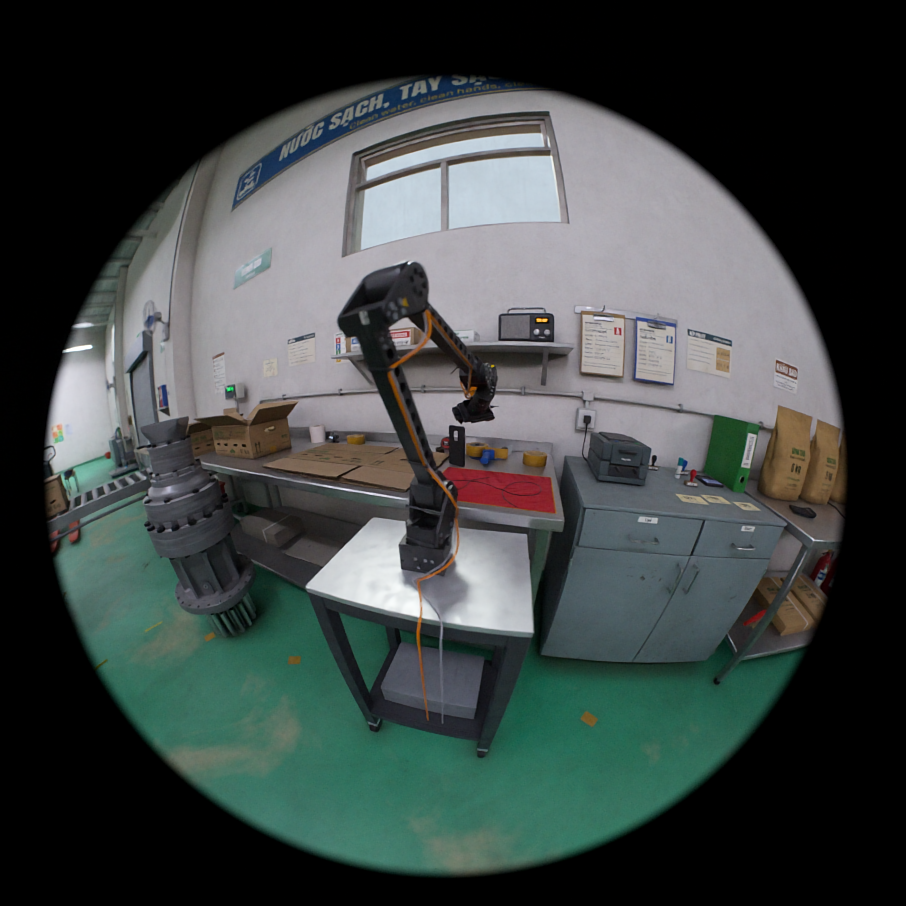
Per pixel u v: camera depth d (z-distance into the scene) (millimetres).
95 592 865
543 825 361
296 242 1384
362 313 279
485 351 1258
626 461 866
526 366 1256
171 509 743
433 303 1290
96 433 5626
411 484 521
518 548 622
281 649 1040
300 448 1481
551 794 467
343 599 458
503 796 488
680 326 912
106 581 1015
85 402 4823
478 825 392
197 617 1080
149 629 857
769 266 517
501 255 1094
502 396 1345
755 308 674
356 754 629
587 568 813
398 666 759
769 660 583
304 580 1275
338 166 1079
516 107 633
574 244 957
